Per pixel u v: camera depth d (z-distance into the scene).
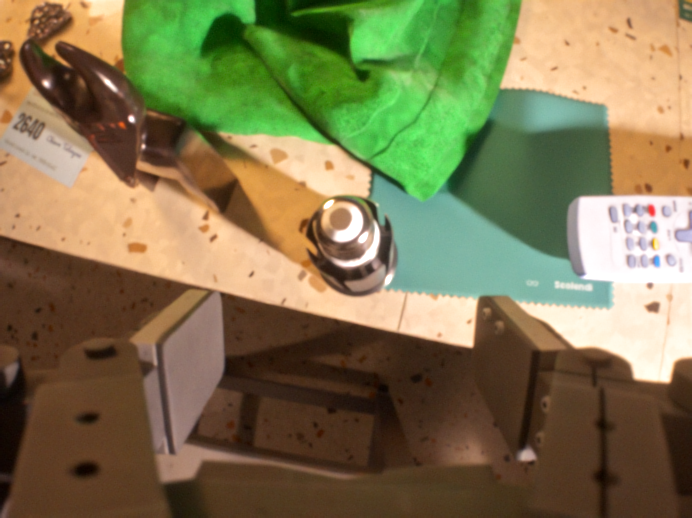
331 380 1.192
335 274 0.288
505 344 0.092
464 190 0.311
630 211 0.280
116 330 1.225
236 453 0.417
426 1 0.331
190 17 0.314
